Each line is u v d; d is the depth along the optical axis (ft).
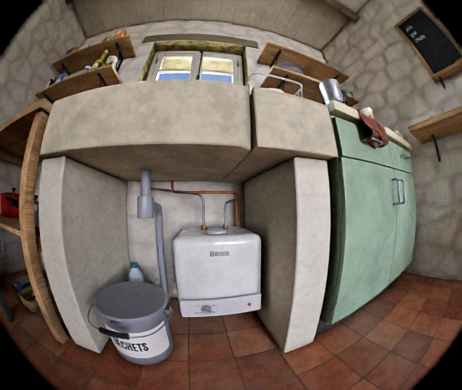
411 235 1.789
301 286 1.300
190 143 1.116
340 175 1.419
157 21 3.085
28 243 0.634
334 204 1.495
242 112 1.215
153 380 0.676
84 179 1.310
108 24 2.351
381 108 2.752
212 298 1.693
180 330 1.660
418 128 1.343
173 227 2.743
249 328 1.776
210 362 1.109
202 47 3.507
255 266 1.857
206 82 1.164
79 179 1.215
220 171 2.089
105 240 1.709
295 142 1.273
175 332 1.598
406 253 1.707
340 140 1.420
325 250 1.391
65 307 0.740
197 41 3.256
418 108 1.643
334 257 1.418
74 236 1.073
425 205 1.769
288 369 0.920
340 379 0.537
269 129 1.232
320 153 1.332
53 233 0.845
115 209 2.094
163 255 2.465
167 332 1.254
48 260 0.778
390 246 1.535
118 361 0.759
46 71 1.454
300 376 0.775
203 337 1.565
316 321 1.305
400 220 1.655
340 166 1.415
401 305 1.157
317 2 2.187
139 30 2.921
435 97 1.055
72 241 1.027
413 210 1.858
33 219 0.774
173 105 1.093
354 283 1.312
